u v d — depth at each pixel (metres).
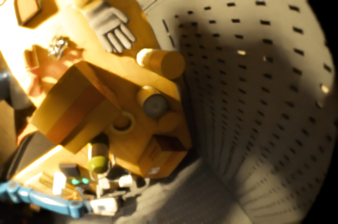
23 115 1.123
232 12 0.101
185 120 0.624
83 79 0.250
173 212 0.544
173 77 0.259
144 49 0.376
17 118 1.097
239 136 0.242
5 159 1.217
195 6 0.154
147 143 0.617
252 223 0.208
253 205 0.219
